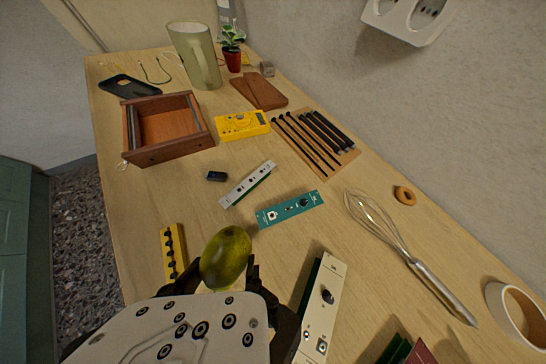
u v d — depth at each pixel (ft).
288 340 0.247
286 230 0.703
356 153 1.040
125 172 0.734
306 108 1.240
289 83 1.447
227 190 0.765
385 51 0.783
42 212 2.663
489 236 0.803
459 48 0.580
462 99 0.644
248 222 0.697
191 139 0.753
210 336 0.198
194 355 0.176
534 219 0.633
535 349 0.538
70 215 2.823
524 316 0.649
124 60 1.256
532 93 0.495
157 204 0.678
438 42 0.618
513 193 0.651
